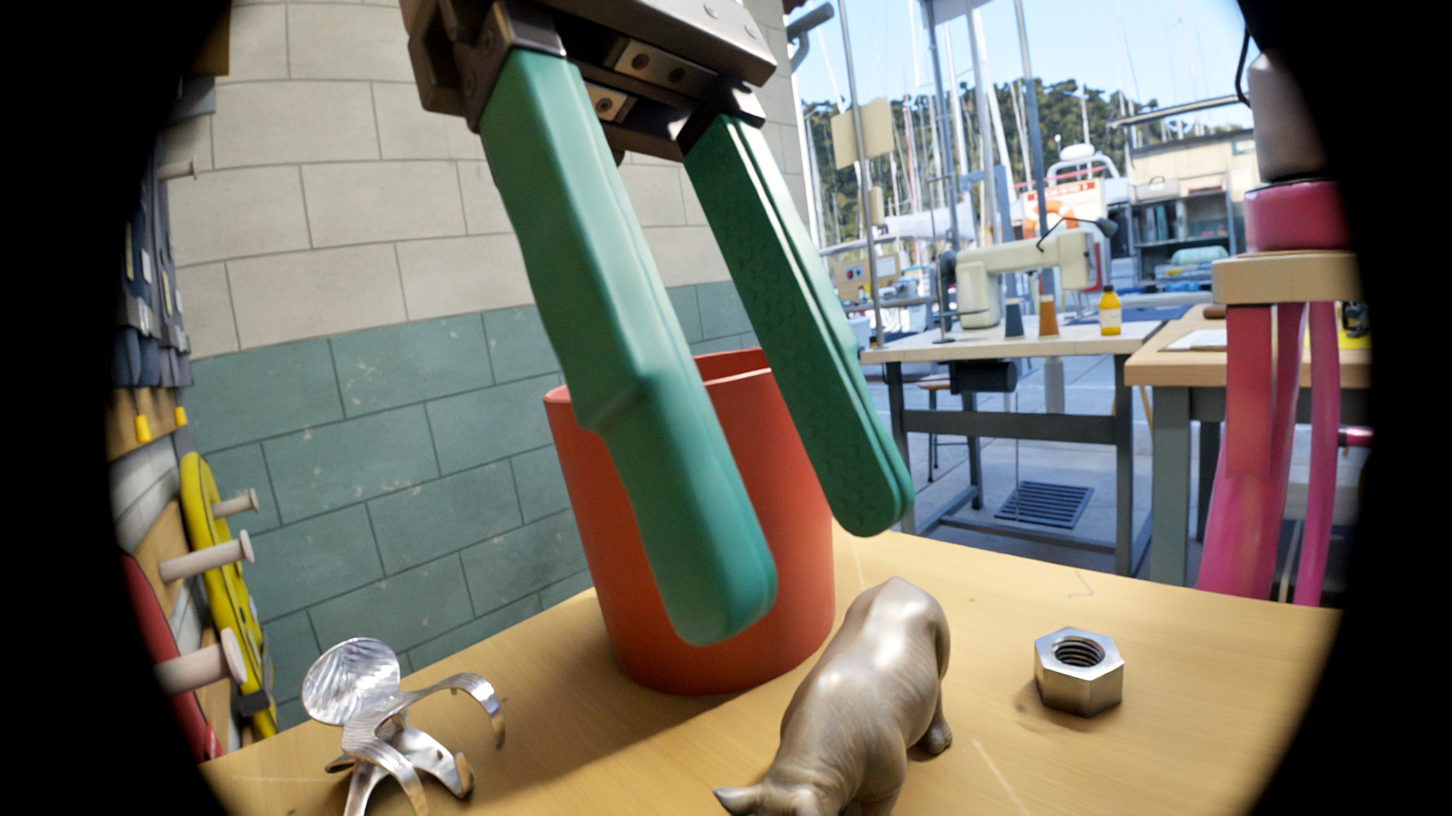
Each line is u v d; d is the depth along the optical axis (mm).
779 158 2676
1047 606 263
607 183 93
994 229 3453
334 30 1407
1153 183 6067
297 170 1377
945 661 187
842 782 136
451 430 1694
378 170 1523
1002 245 1962
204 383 1247
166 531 794
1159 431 1102
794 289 125
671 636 240
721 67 134
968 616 269
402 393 1594
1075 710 193
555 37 98
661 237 2217
